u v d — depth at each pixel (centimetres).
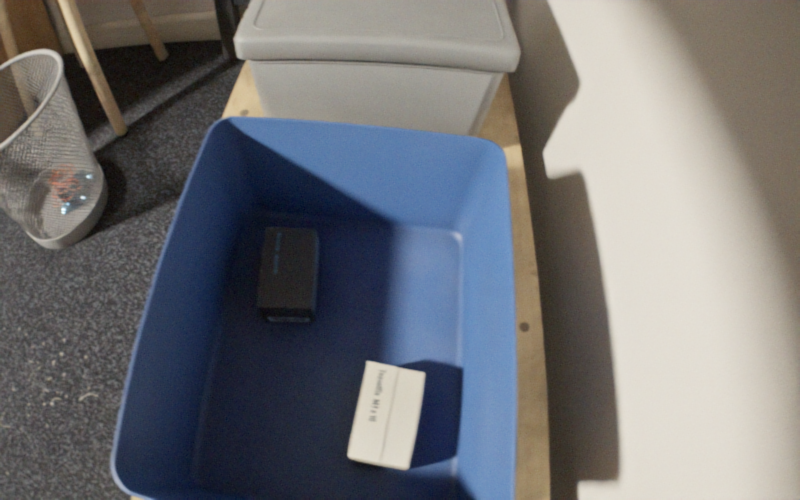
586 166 48.8
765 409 19.2
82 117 83.7
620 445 35.2
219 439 38.4
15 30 72.5
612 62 41.9
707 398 25.0
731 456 21.1
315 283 44.3
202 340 40.0
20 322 60.1
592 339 44.3
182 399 35.5
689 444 25.8
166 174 77.2
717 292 25.6
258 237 49.3
